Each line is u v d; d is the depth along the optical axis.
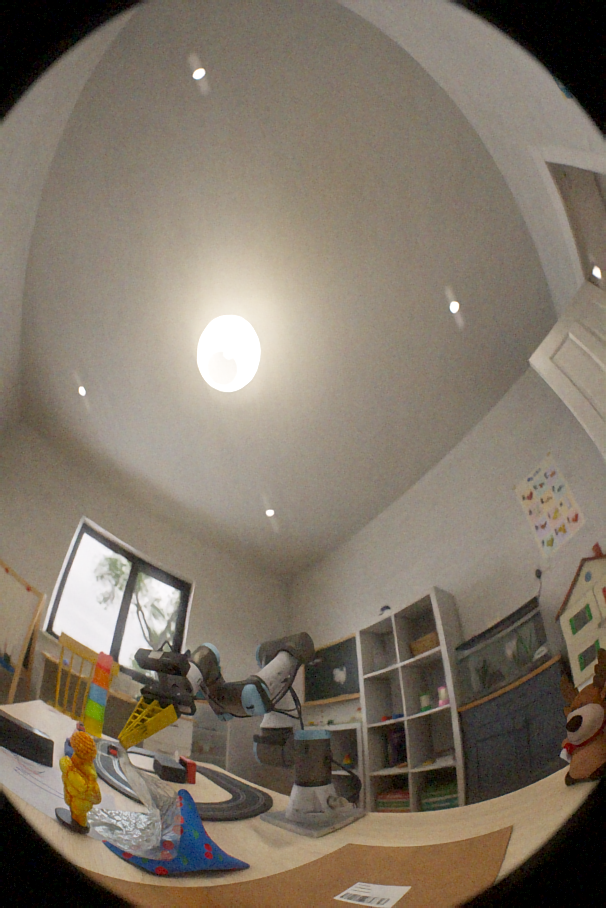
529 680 0.770
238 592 3.171
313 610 3.116
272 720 0.523
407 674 1.513
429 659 1.545
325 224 1.337
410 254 1.407
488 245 1.266
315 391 2.023
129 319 1.613
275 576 3.693
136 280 1.455
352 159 1.080
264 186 1.192
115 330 1.646
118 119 0.710
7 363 1.387
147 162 0.983
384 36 0.453
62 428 2.145
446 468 2.338
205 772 0.638
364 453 2.378
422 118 0.832
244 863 0.133
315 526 2.990
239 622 2.944
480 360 1.802
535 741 0.527
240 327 1.416
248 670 2.646
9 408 1.650
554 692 0.595
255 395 2.039
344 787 1.371
